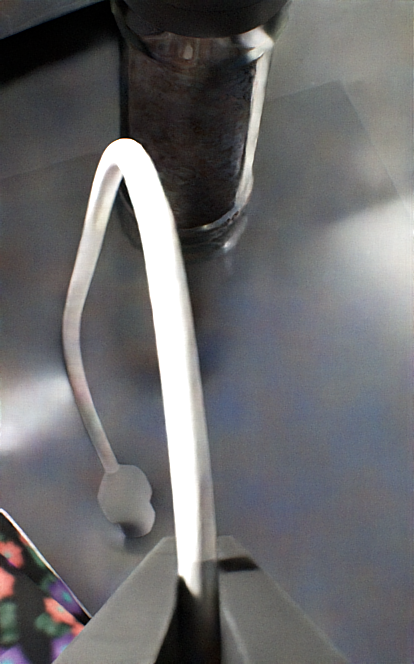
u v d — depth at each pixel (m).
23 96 0.401
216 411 0.357
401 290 0.377
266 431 0.355
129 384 0.359
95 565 0.335
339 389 0.362
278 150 0.397
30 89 0.402
